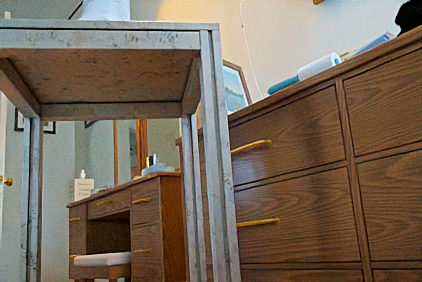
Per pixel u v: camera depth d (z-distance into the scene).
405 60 0.815
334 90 0.946
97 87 0.998
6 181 2.569
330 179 0.936
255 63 1.856
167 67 0.919
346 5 1.484
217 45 0.767
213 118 0.732
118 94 1.054
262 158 1.120
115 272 1.730
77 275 2.007
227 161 0.718
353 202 0.884
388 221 0.818
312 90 0.998
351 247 0.880
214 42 0.768
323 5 1.569
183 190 1.421
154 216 1.593
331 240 0.921
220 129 0.730
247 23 1.922
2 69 0.780
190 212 1.070
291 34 1.691
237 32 1.977
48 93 1.009
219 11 2.109
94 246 2.180
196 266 1.041
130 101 1.111
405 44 0.807
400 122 0.813
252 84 1.861
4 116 2.599
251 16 1.903
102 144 3.230
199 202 1.080
